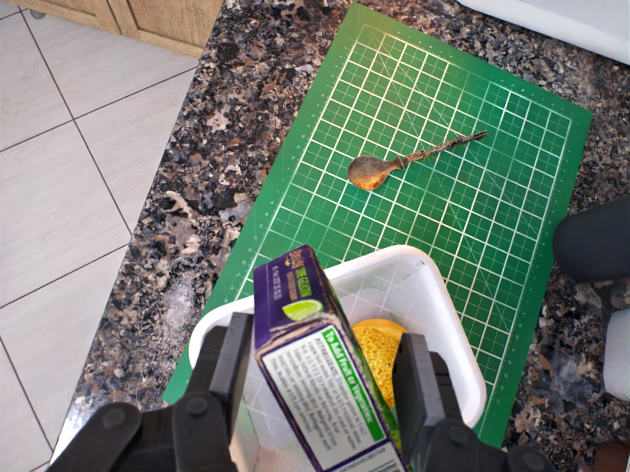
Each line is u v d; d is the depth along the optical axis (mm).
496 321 446
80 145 1339
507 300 452
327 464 142
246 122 460
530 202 480
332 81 480
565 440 432
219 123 456
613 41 508
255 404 400
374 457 144
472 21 526
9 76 1356
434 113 488
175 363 401
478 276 454
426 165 473
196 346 306
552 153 497
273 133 462
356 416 140
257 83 472
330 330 131
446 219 463
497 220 470
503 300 452
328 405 137
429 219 460
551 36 524
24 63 1371
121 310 405
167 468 114
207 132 453
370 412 141
